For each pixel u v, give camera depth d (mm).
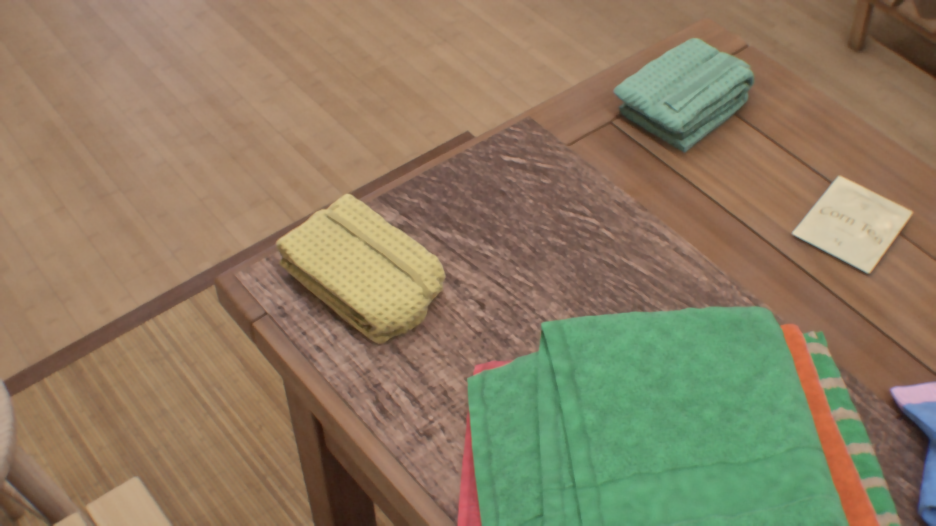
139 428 1670
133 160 2053
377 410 789
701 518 664
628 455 698
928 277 862
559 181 934
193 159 2051
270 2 2363
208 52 2256
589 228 899
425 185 933
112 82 2203
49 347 1771
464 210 914
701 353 744
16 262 1892
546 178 937
